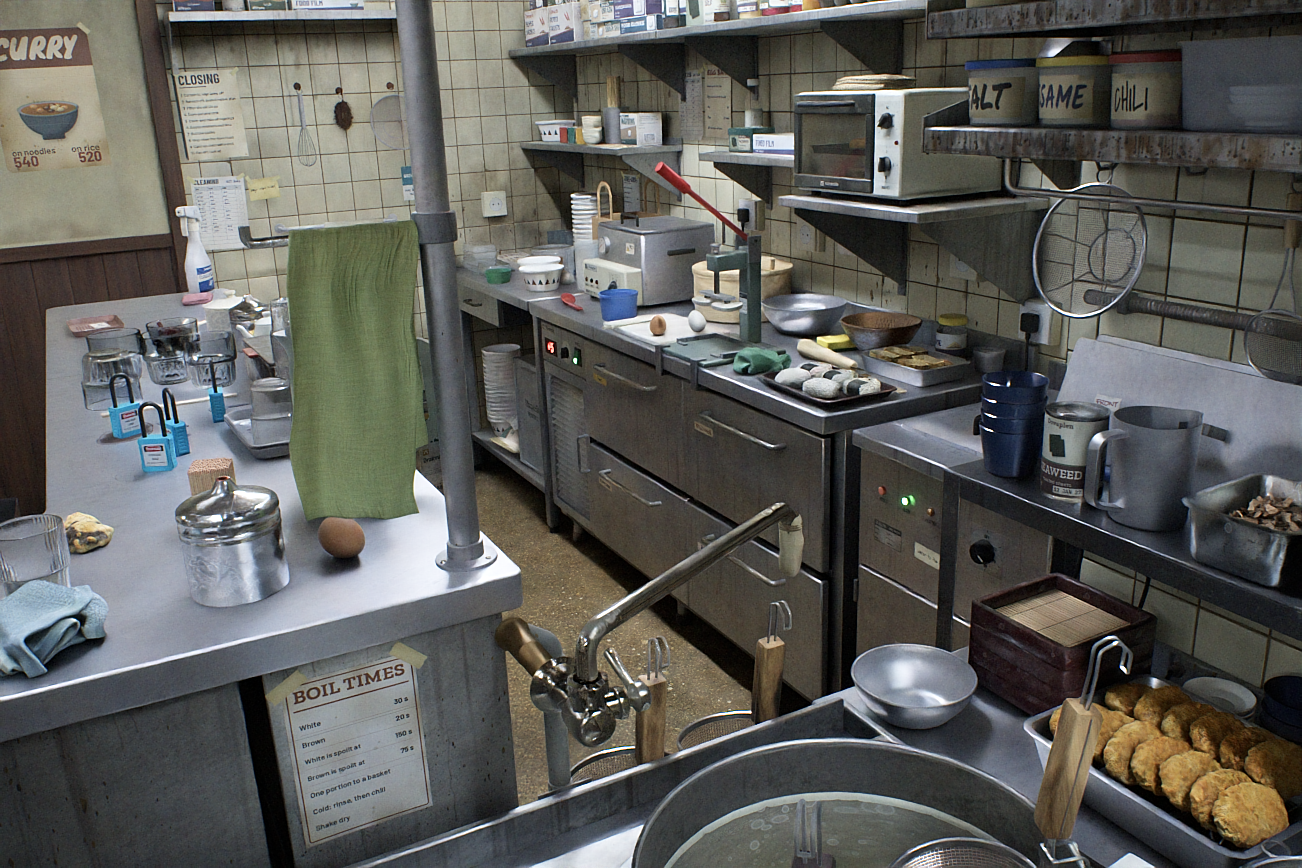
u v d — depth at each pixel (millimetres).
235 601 1035
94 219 3502
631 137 3535
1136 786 1241
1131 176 1402
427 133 979
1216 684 1362
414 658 1077
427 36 958
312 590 1064
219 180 3646
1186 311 1341
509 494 4034
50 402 1792
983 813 1061
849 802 1133
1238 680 1371
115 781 967
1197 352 1362
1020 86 1226
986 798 1055
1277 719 1221
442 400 1056
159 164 3552
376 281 997
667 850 1039
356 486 1034
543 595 3215
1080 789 904
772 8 2620
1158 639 1493
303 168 3769
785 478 2312
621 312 3004
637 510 3001
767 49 3019
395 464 1046
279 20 3613
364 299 998
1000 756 1314
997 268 2249
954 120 1320
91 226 3503
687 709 2597
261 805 1310
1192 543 1115
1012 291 2286
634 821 1196
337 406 1006
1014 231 2246
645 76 3649
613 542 3188
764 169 3097
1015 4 1146
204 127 3583
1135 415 1243
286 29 3630
